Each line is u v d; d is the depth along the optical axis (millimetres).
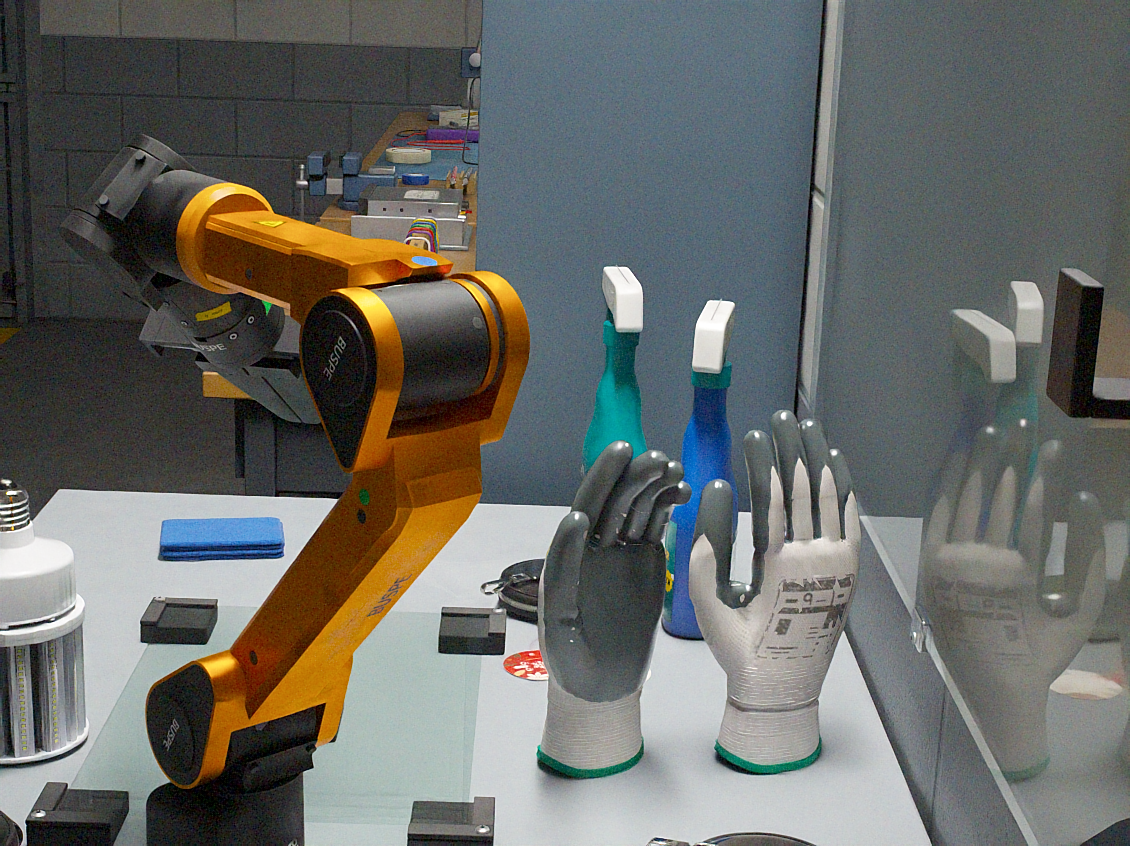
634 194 1844
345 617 927
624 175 1839
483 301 867
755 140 1831
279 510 1818
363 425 832
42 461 4983
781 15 1799
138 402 5606
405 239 3251
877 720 1389
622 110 1822
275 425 2390
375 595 920
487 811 1182
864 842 1202
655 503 1266
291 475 2410
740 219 1852
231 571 1647
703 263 1864
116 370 5978
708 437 1514
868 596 1490
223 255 938
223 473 4941
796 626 1280
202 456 5085
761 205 1848
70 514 1782
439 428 867
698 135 1829
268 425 2382
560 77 1813
